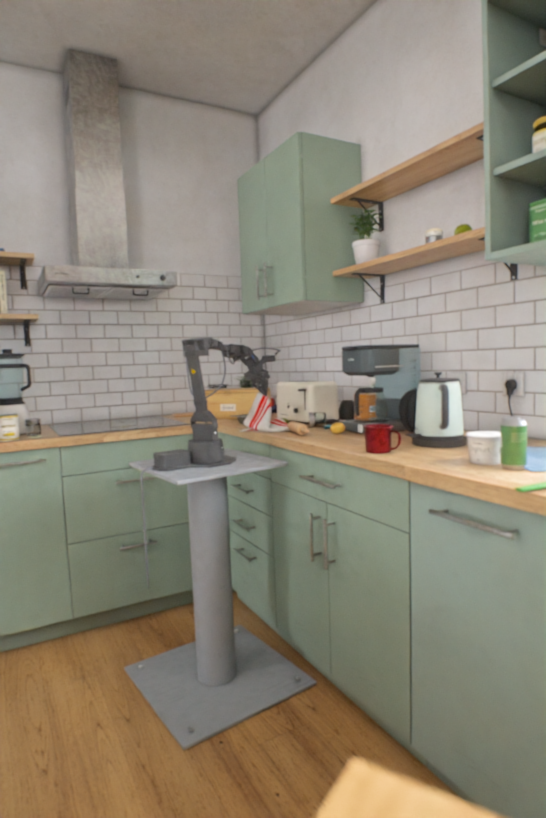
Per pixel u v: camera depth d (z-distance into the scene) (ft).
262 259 8.248
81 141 8.039
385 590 4.807
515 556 3.537
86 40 7.694
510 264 5.556
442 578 4.158
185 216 9.763
